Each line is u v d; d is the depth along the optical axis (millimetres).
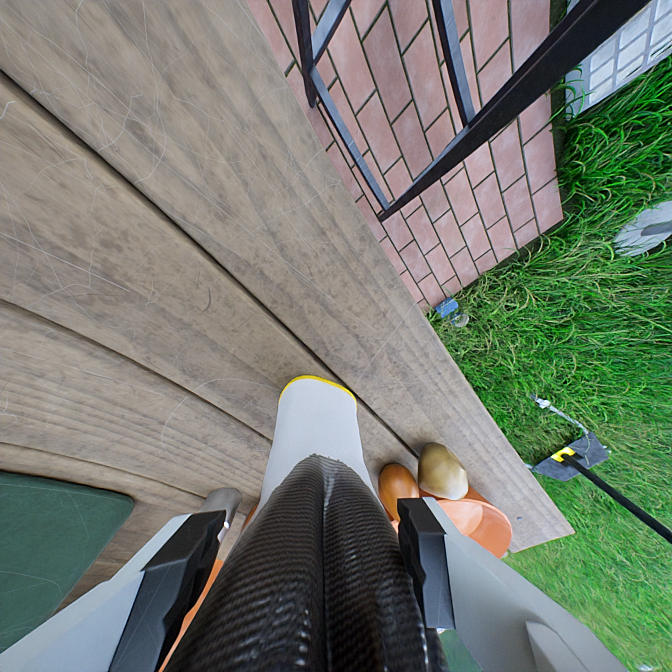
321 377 148
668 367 1385
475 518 241
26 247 102
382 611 62
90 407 137
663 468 1702
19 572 132
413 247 924
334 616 64
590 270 988
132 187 102
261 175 97
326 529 78
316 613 56
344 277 120
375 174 800
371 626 58
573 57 216
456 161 360
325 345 137
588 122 801
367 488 91
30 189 95
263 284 116
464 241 943
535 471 1580
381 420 185
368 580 66
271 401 152
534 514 255
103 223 100
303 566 57
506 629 50
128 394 136
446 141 790
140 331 121
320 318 129
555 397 1309
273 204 102
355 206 106
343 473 93
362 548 72
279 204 102
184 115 89
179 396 141
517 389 1332
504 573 53
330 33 585
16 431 138
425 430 184
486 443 199
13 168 93
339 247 113
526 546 282
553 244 931
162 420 147
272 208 102
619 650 2981
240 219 103
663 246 1064
